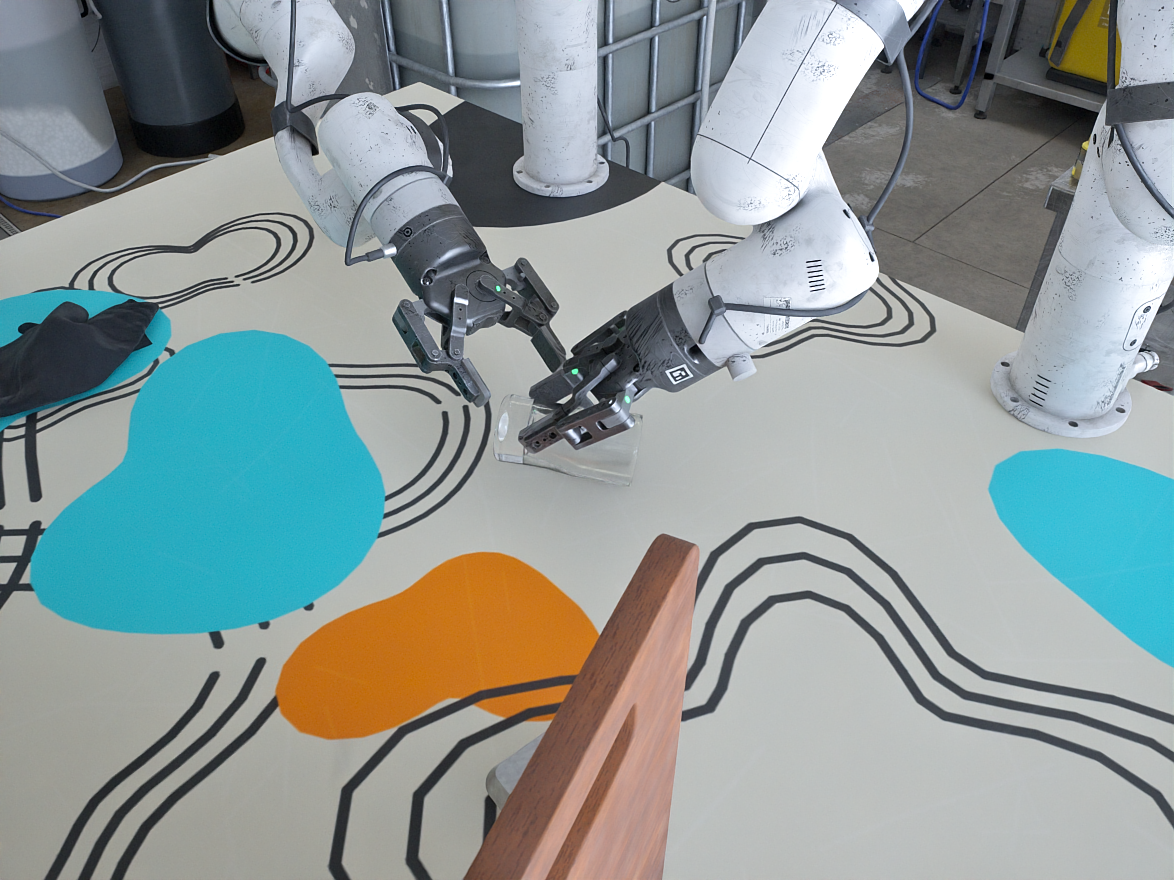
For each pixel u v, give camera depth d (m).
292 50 0.866
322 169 1.274
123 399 0.917
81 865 0.582
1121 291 0.777
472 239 0.805
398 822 0.602
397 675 0.683
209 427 0.886
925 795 0.611
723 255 0.684
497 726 0.652
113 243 1.136
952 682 0.674
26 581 0.750
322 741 0.644
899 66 0.600
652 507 0.804
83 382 0.915
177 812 0.607
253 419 0.893
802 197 0.657
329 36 0.900
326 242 1.132
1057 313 0.823
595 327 0.998
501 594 0.737
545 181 1.215
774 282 0.653
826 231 0.634
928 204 2.977
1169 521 0.787
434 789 0.618
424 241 0.792
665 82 2.212
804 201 0.660
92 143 3.019
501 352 0.967
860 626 0.711
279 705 0.665
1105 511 0.796
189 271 1.088
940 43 3.988
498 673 0.684
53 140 2.919
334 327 1.003
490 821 0.602
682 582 0.336
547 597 0.734
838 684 0.674
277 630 0.713
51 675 0.684
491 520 0.795
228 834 0.596
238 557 0.767
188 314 1.023
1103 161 0.719
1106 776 0.619
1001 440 0.863
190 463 0.849
